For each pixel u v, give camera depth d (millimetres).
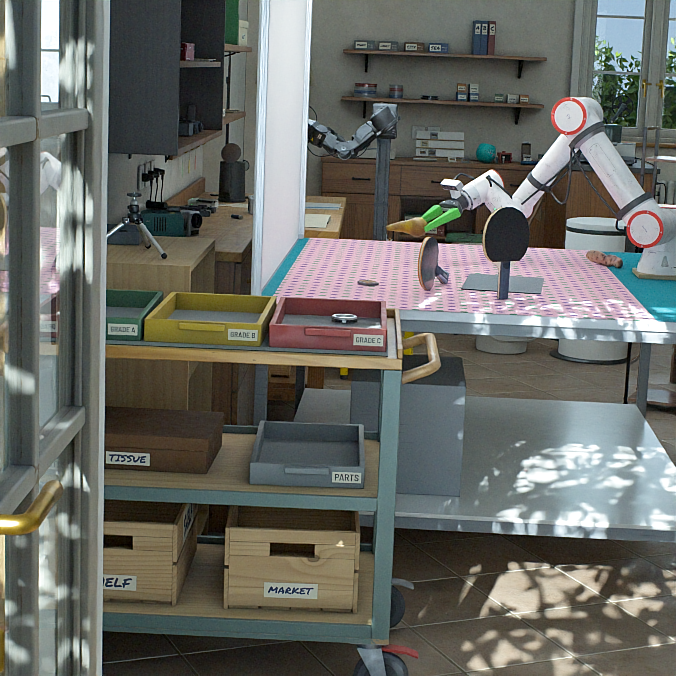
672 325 3926
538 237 9591
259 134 3898
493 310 3994
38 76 1481
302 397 5406
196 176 7038
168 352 3215
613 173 4650
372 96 9734
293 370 6161
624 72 9979
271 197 4360
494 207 4907
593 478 4479
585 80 9947
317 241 5371
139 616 3323
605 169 4659
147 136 4360
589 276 4736
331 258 4921
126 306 3654
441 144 9800
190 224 4701
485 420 5164
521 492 4301
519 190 4975
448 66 9857
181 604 3401
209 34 5565
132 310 3614
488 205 4923
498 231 4144
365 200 9571
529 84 9863
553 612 4002
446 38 9825
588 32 9892
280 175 4617
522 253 4197
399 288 4320
